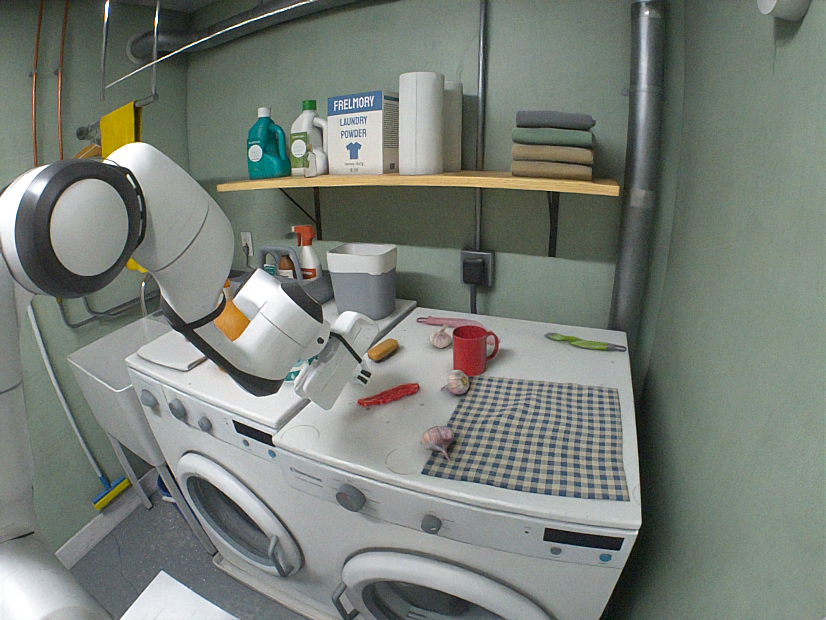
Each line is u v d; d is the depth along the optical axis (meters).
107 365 1.208
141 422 0.969
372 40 1.215
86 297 1.136
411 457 0.674
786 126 0.422
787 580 0.283
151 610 0.373
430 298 1.513
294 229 1.266
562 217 1.293
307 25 1.237
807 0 0.300
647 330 1.353
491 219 1.352
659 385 1.156
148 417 0.938
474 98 1.220
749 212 0.569
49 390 0.949
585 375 0.956
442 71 1.209
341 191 1.448
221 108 1.447
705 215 0.833
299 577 1.018
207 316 0.396
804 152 0.380
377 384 0.890
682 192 1.083
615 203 1.235
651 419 1.192
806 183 0.380
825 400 0.310
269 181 1.099
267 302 0.547
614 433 0.745
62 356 1.021
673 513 0.750
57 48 0.726
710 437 0.636
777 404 0.414
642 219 1.126
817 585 0.233
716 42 0.696
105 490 1.140
